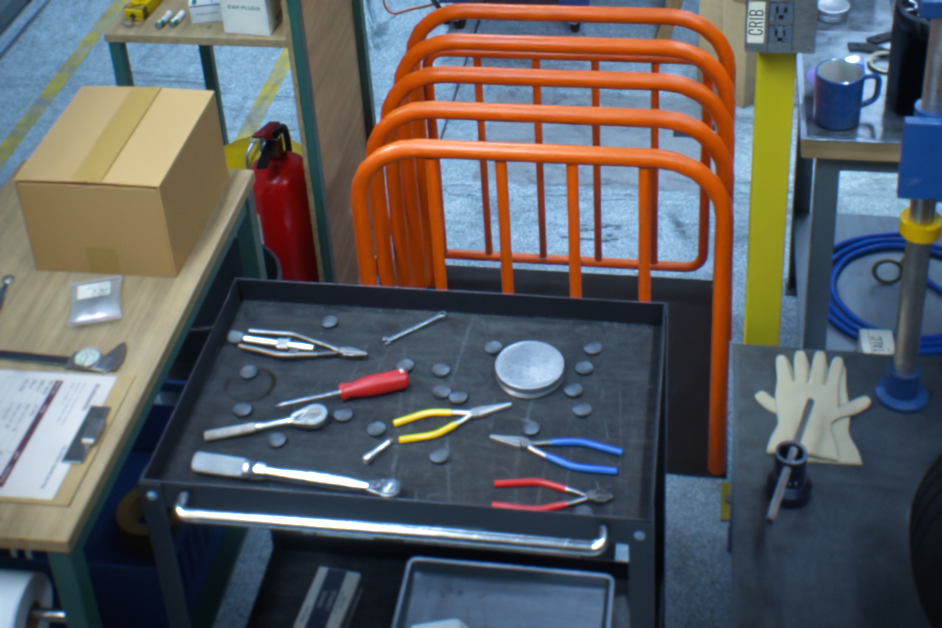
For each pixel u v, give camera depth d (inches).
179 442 78.77
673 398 121.55
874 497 89.07
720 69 113.60
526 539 70.54
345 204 124.82
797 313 130.18
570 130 157.04
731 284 105.41
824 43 108.03
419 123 126.26
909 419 94.38
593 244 139.97
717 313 106.35
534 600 94.70
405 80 112.44
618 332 84.41
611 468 75.12
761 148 94.24
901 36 96.71
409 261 121.91
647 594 72.95
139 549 99.53
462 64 170.08
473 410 79.14
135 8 111.14
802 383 96.86
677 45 113.20
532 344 82.60
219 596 96.68
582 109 105.72
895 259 123.56
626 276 135.28
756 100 92.52
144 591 91.05
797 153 125.14
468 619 93.73
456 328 85.39
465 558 97.18
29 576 74.81
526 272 136.49
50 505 72.34
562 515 71.27
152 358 81.04
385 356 83.66
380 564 97.90
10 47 178.59
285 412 80.25
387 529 71.55
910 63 96.79
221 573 98.26
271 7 108.20
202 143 90.45
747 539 86.77
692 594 105.23
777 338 101.88
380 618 94.28
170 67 172.90
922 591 74.17
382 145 109.62
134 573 90.08
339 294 87.27
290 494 73.40
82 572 72.70
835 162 99.50
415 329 85.24
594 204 130.33
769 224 97.14
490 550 96.45
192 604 95.42
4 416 77.63
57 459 74.76
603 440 77.28
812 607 82.59
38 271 88.24
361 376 82.35
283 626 94.18
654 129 125.28
